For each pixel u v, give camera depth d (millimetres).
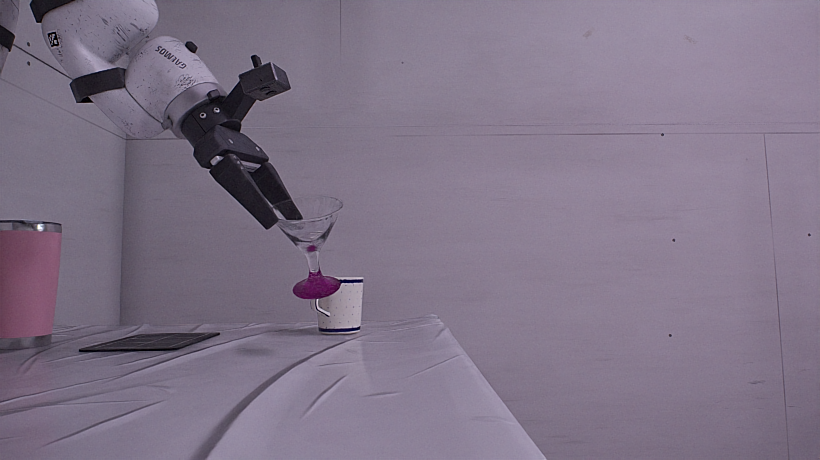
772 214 1446
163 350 664
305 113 1440
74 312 1180
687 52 1485
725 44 1491
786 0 1509
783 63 1490
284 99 1442
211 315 1381
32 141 1049
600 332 1403
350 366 534
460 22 1476
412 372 468
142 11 565
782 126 1472
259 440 299
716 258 1430
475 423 288
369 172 1428
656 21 1492
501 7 1483
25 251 695
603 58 1477
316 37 1461
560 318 1404
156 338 771
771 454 1383
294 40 1459
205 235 1401
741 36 1494
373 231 1413
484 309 1401
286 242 1405
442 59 1464
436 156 1437
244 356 611
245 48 1453
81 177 1215
